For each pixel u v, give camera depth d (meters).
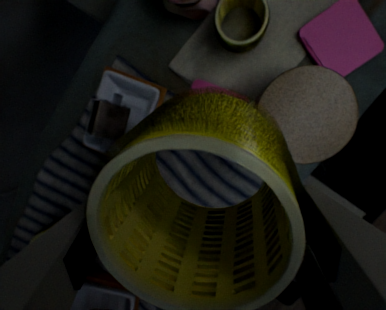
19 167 0.811
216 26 0.341
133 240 0.104
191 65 0.411
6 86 0.570
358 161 1.237
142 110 0.409
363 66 0.378
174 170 0.442
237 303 0.088
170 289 0.099
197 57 0.409
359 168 1.241
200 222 0.133
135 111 0.412
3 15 0.465
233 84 0.406
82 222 0.092
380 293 0.058
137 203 0.114
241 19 0.391
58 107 0.462
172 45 0.414
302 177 0.416
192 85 0.407
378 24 0.368
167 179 0.447
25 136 0.738
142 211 0.115
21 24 0.506
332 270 0.077
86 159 0.463
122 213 0.101
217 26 0.340
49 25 0.565
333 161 1.253
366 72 0.379
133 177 0.111
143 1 0.411
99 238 0.086
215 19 0.339
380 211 1.255
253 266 0.099
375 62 0.376
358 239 0.073
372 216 1.264
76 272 0.082
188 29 0.407
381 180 1.233
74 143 0.462
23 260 0.076
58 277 0.076
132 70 0.428
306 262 0.890
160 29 0.413
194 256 0.113
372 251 0.069
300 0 0.376
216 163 0.430
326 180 1.271
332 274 0.078
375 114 1.196
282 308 1.407
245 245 0.111
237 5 0.380
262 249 0.099
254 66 0.398
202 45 0.405
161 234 0.117
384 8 0.364
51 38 0.592
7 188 0.828
